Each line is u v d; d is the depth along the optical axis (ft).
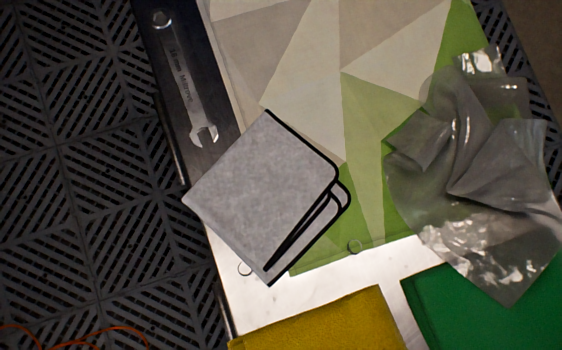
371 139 2.674
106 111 5.273
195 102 2.691
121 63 5.262
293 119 2.692
